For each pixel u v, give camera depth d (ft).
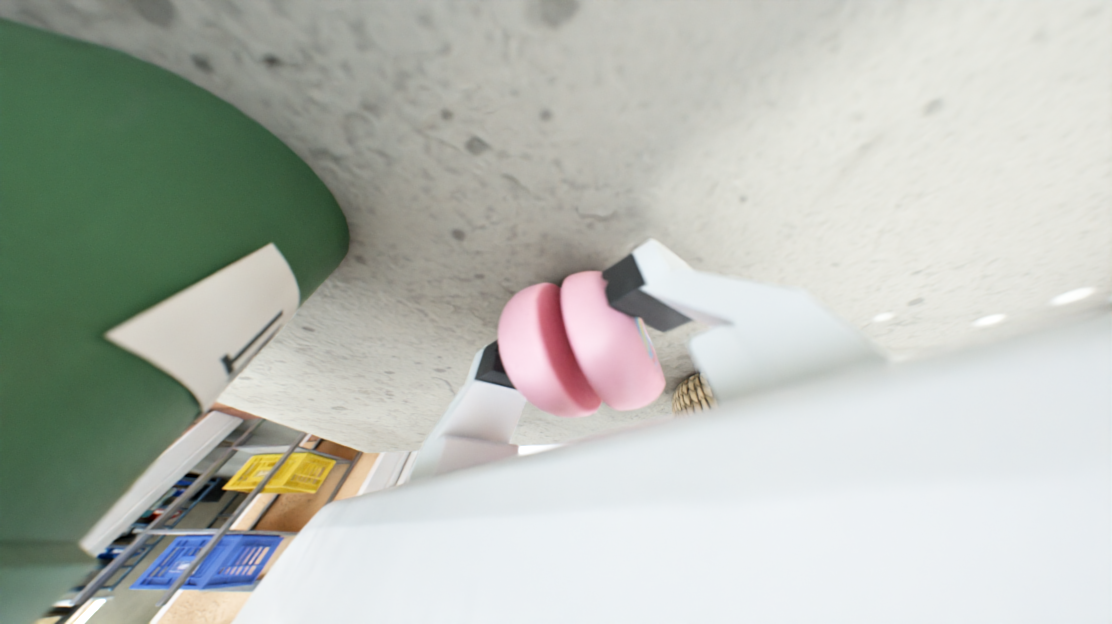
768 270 0.299
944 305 0.344
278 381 0.491
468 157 0.212
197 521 12.623
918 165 0.218
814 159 0.214
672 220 0.253
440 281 0.310
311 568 0.185
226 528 3.361
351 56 0.168
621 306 0.177
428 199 0.237
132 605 10.697
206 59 0.169
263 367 0.453
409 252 0.279
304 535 0.240
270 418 0.629
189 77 0.175
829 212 0.248
